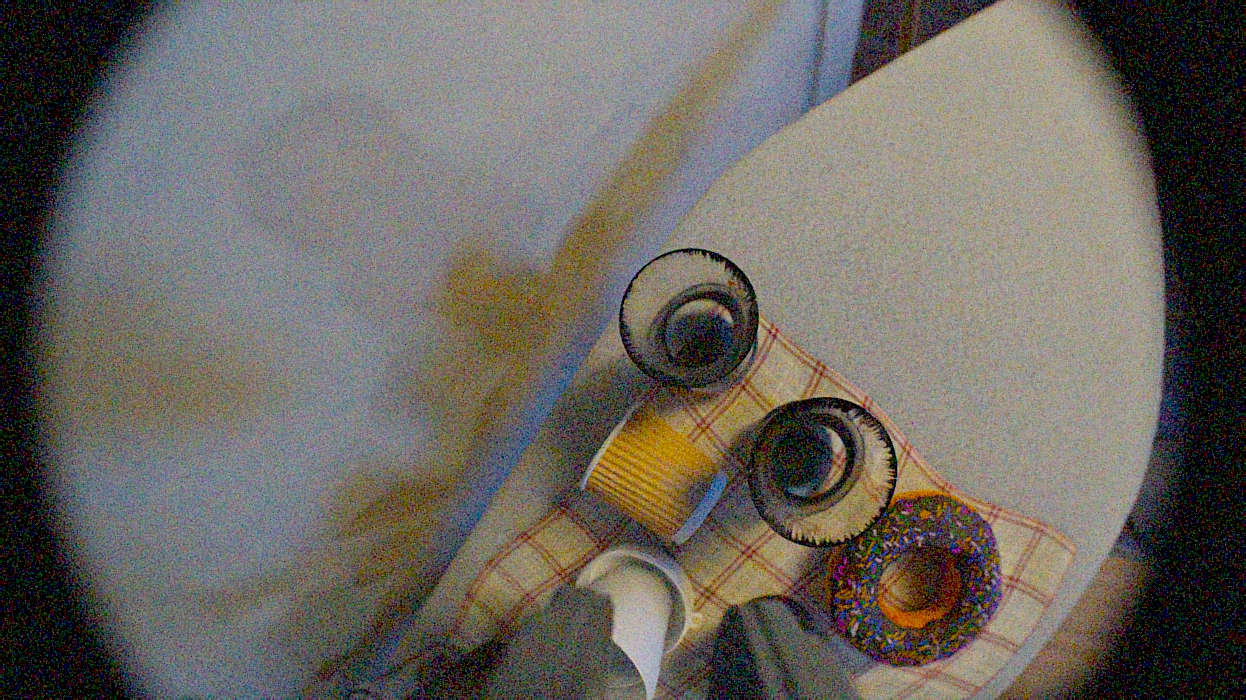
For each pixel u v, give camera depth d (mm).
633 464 211
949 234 215
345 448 255
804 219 248
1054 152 189
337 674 436
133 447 128
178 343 131
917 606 199
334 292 188
